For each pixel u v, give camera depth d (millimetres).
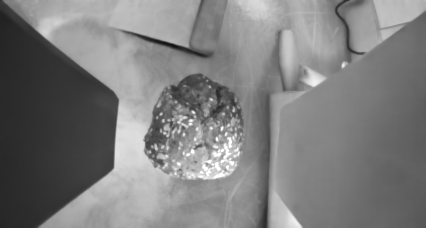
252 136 267
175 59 222
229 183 251
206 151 196
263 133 275
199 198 234
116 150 194
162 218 213
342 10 396
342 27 387
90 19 178
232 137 207
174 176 221
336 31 372
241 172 259
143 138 206
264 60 277
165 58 217
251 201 267
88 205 177
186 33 217
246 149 262
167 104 198
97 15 181
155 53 212
